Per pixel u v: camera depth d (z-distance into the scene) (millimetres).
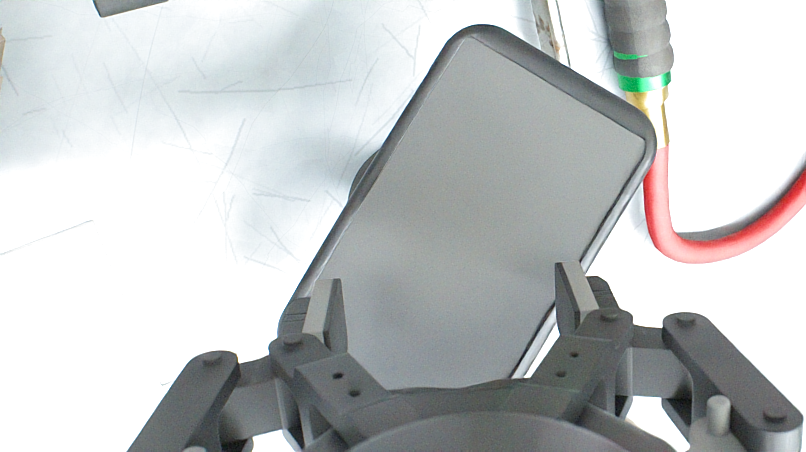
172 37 288
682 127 443
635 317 461
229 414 201
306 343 212
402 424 168
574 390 183
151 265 305
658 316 471
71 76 271
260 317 338
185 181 305
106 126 283
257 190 323
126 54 280
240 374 204
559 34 363
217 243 319
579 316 237
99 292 295
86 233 287
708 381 204
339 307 247
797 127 494
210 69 300
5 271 272
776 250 513
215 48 299
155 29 284
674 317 232
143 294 306
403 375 285
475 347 288
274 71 314
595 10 392
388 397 178
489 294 289
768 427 185
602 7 394
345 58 330
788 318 539
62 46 267
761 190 491
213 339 328
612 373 213
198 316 322
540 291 291
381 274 286
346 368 192
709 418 194
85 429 303
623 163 296
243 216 322
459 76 291
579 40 391
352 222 285
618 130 297
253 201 323
